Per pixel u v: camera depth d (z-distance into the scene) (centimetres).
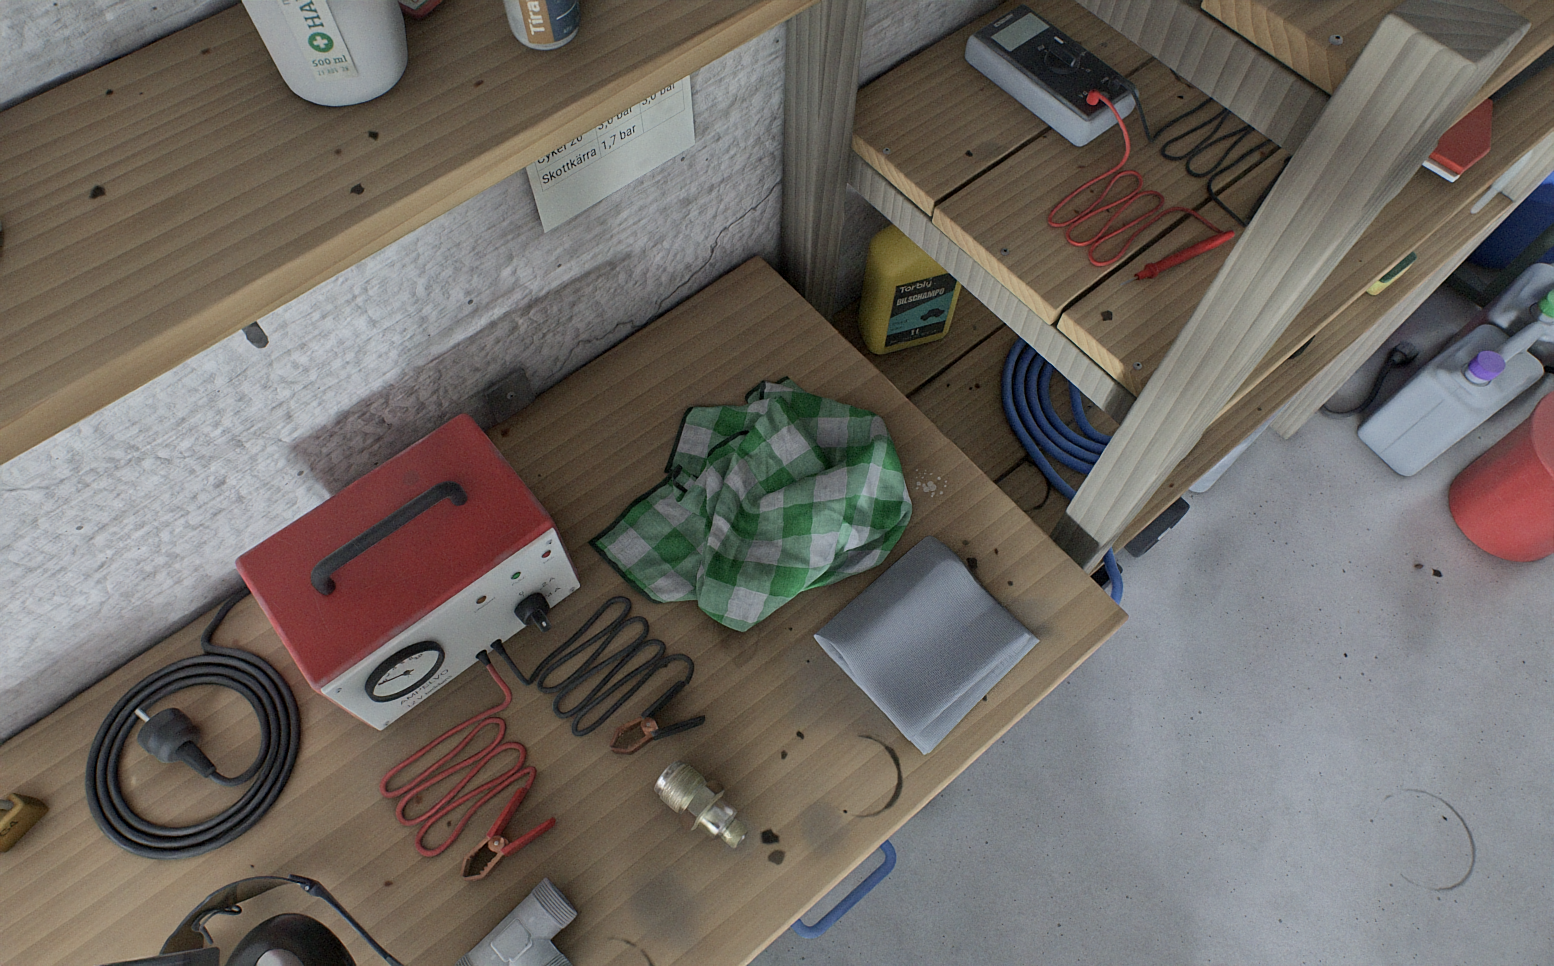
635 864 74.2
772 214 97.7
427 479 73.9
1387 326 155.0
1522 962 147.5
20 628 71.7
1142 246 82.7
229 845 74.7
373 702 72.9
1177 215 84.0
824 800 76.3
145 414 65.2
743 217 94.8
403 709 77.1
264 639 81.9
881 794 76.5
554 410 91.6
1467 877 152.6
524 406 91.6
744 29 50.5
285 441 75.6
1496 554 175.5
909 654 80.8
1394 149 45.4
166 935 72.0
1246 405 115.4
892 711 78.9
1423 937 148.9
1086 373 81.2
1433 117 43.3
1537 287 174.7
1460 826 156.0
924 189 85.2
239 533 79.6
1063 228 83.3
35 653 74.4
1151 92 90.4
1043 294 80.3
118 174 44.8
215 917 72.5
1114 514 81.7
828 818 75.7
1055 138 87.9
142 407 64.6
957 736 78.5
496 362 85.7
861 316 116.4
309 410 75.1
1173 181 85.7
